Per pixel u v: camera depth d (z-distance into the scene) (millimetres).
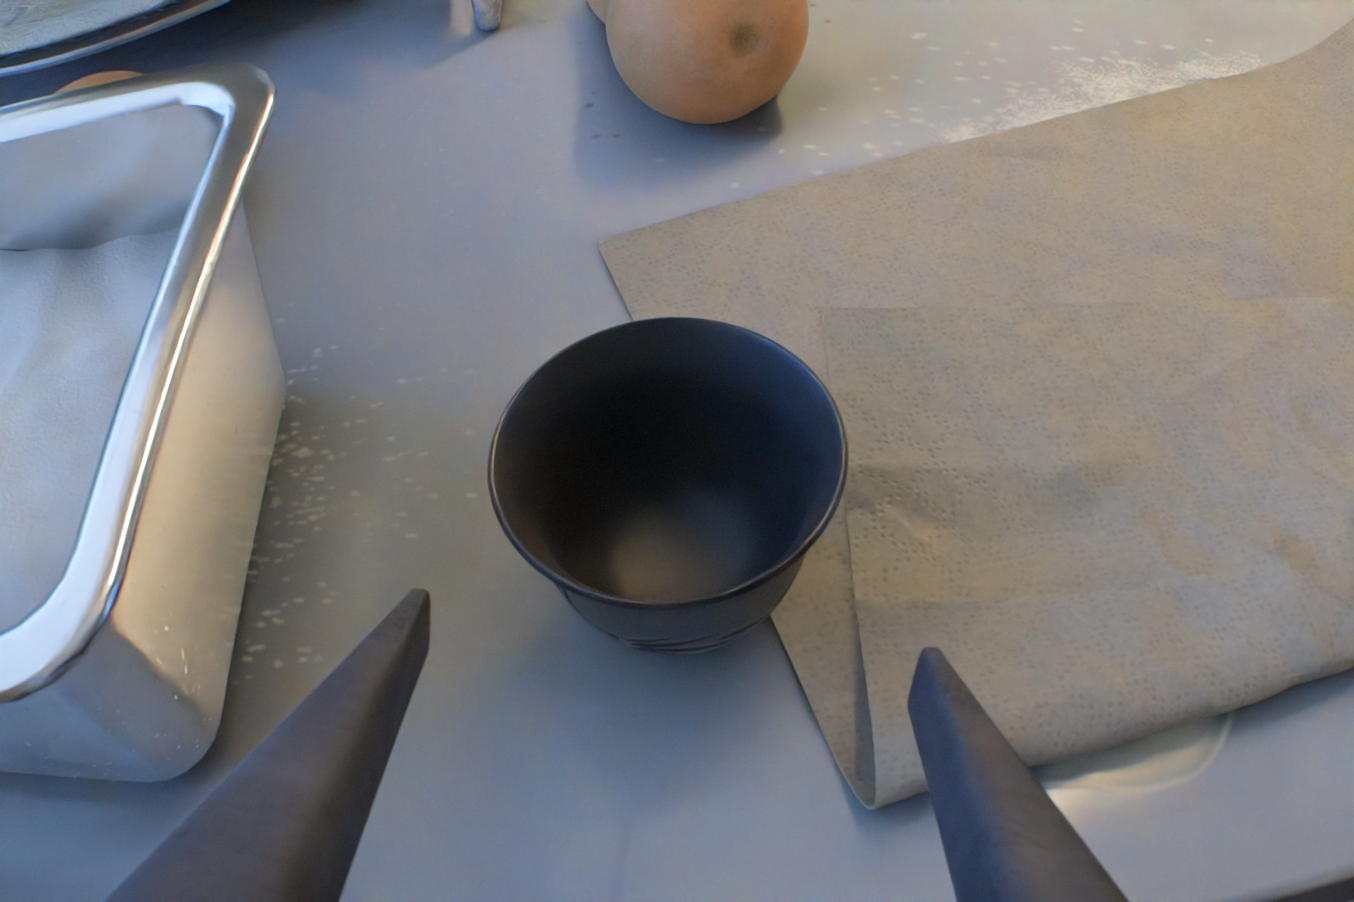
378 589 288
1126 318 321
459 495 304
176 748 238
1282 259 333
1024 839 156
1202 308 321
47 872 243
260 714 268
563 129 395
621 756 256
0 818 252
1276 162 363
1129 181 359
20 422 245
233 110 252
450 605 284
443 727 264
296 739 159
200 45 462
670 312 335
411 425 319
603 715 263
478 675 271
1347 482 272
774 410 257
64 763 237
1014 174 363
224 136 246
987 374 312
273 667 276
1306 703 247
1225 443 291
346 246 368
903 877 234
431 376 330
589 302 343
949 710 191
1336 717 243
